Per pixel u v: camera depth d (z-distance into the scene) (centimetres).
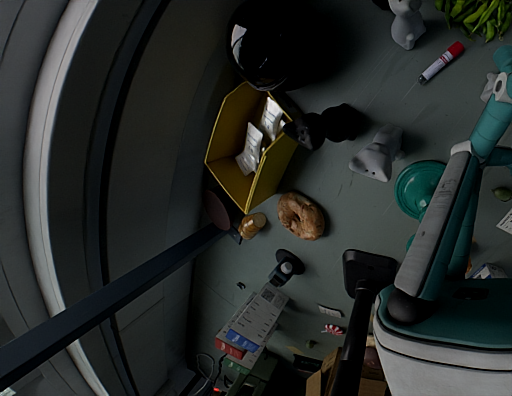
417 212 22.7
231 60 7.9
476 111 26.6
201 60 7.2
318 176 19.6
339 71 21.4
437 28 25.5
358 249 20.2
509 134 28.0
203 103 9.5
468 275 25.0
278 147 14.2
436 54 25.3
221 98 13.1
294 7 12.2
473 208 8.7
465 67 26.4
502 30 26.6
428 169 23.6
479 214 26.1
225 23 9.0
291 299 12.8
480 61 27.1
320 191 19.5
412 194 21.7
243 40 7.9
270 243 14.4
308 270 16.3
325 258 18.0
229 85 14.2
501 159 11.1
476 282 6.4
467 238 8.0
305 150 19.3
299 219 17.1
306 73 15.9
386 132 19.7
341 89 21.5
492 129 8.1
